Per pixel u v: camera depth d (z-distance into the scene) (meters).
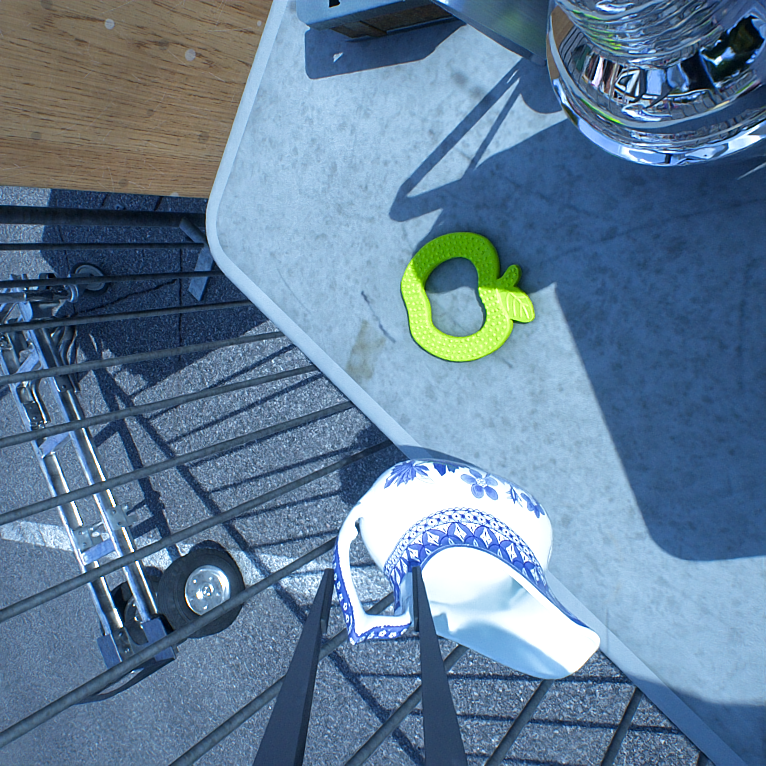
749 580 0.340
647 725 1.183
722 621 0.353
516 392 0.405
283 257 0.511
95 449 1.831
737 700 0.356
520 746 1.375
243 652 1.974
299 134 0.476
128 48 0.577
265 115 0.494
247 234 0.532
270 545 1.787
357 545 1.570
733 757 0.363
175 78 0.630
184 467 1.982
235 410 1.770
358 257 0.463
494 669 1.380
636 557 0.376
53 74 0.547
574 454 0.388
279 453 1.688
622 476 0.372
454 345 0.416
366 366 0.478
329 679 1.737
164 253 1.836
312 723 1.823
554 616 0.296
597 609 0.398
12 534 2.995
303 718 0.196
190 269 1.775
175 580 1.740
